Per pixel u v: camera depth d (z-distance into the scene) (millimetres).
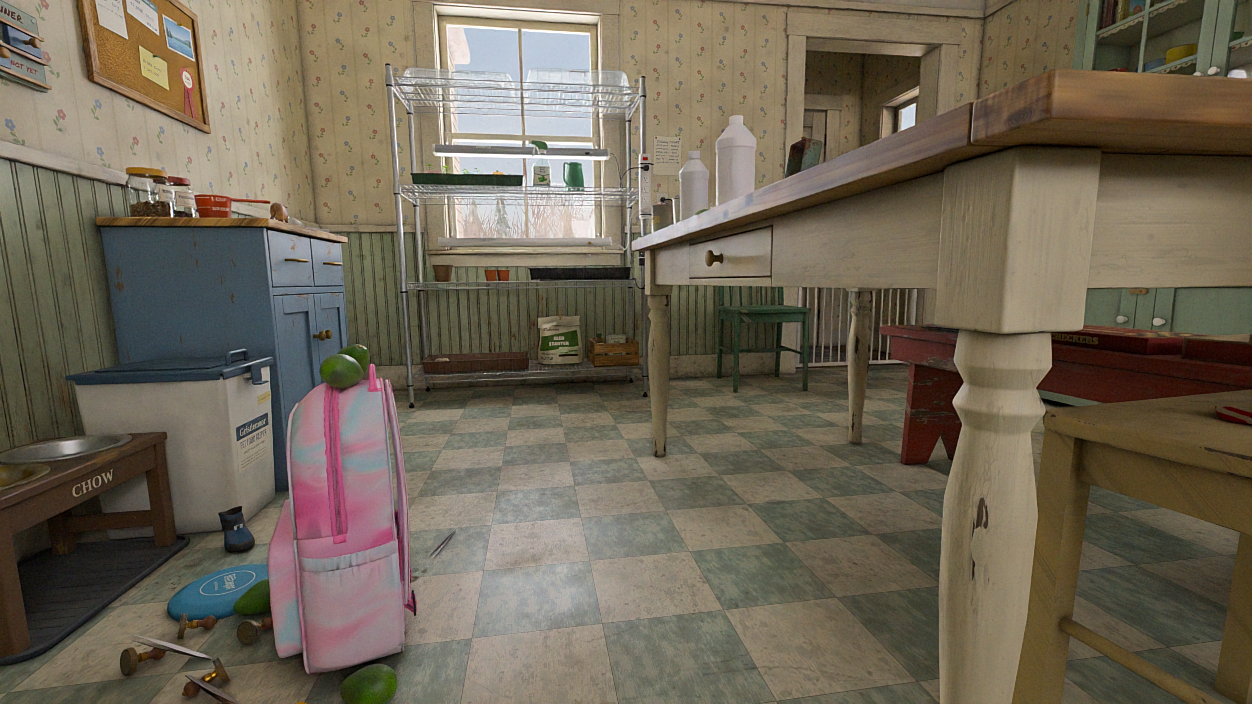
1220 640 934
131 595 1110
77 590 1123
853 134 4814
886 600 1057
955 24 3445
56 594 1109
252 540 1302
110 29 1568
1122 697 810
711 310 3452
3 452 1142
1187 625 974
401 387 3202
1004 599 497
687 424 2360
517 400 2883
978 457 498
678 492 1605
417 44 2975
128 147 1634
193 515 1373
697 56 3238
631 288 3263
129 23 1647
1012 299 451
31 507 964
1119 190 474
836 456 1912
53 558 1257
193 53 1953
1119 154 469
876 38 3376
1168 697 810
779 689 831
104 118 1546
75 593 1112
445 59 3123
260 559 1247
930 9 3408
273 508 1530
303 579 827
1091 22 2520
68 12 1440
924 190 561
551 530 1371
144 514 1294
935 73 3511
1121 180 473
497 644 943
